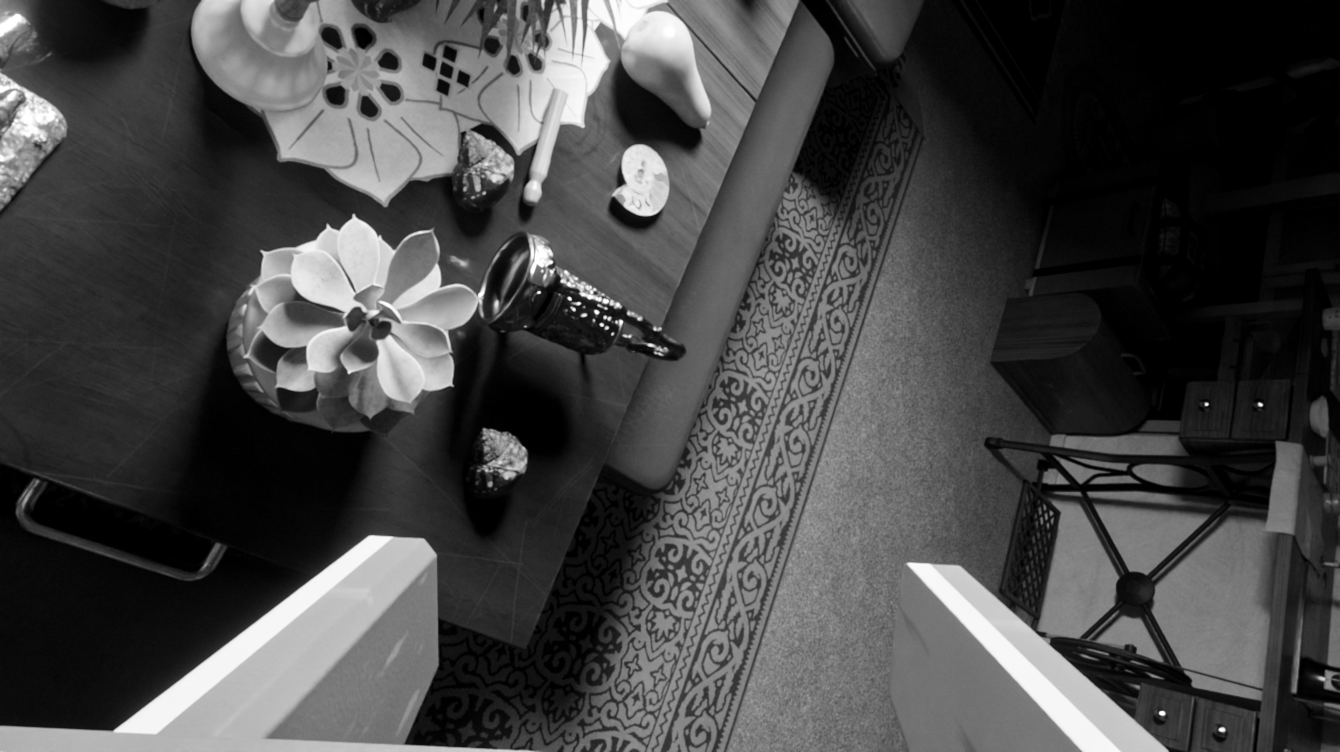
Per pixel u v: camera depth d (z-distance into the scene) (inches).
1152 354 116.71
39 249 17.10
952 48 88.68
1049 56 105.22
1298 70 127.14
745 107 32.13
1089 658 81.18
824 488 71.92
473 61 24.06
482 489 23.20
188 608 24.71
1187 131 125.72
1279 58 185.61
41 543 22.42
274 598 26.44
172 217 18.77
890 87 79.92
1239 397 73.16
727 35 31.52
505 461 23.08
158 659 24.06
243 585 25.86
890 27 51.51
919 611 3.73
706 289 39.87
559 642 52.53
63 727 22.46
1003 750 2.78
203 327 19.15
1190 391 76.55
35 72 17.12
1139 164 96.16
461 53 23.80
